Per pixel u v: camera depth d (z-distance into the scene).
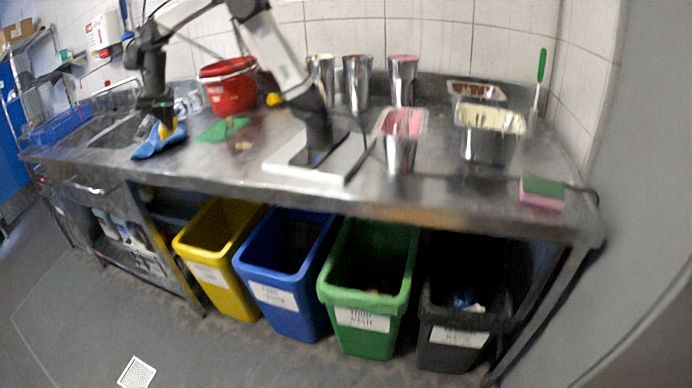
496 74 0.943
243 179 0.660
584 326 0.548
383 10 0.917
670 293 0.290
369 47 1.011
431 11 0.878
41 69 1.503
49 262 1.557
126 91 1.387
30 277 1.402
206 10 0.515
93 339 1.132
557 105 0.854
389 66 0.885
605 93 0.532
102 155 0.874
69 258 1.612
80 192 1.044
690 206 0.271
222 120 0.989
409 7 0.889
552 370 0.640
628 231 0.448
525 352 0.877
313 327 1.162
